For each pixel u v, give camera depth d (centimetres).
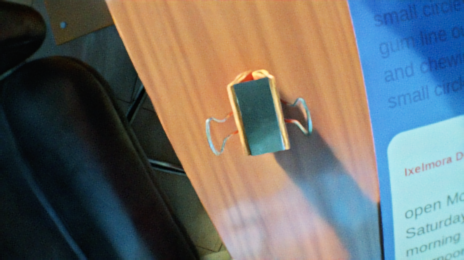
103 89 47.6
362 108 15.4
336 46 14.6
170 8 14.7
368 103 14.8
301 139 16.2
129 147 49.2
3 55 43.6
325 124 15.9
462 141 15.1
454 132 15.0
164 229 50.8
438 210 16.4
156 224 49.5
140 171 49.8
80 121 42.5
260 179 17.1
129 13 14.9
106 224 45.1
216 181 17.3
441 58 13.9
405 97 14.6
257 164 16.8
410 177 15.8
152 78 15.9
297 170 16.8
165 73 15.7
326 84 15.2
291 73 15.2
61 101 41.3
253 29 14.7
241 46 15.0
